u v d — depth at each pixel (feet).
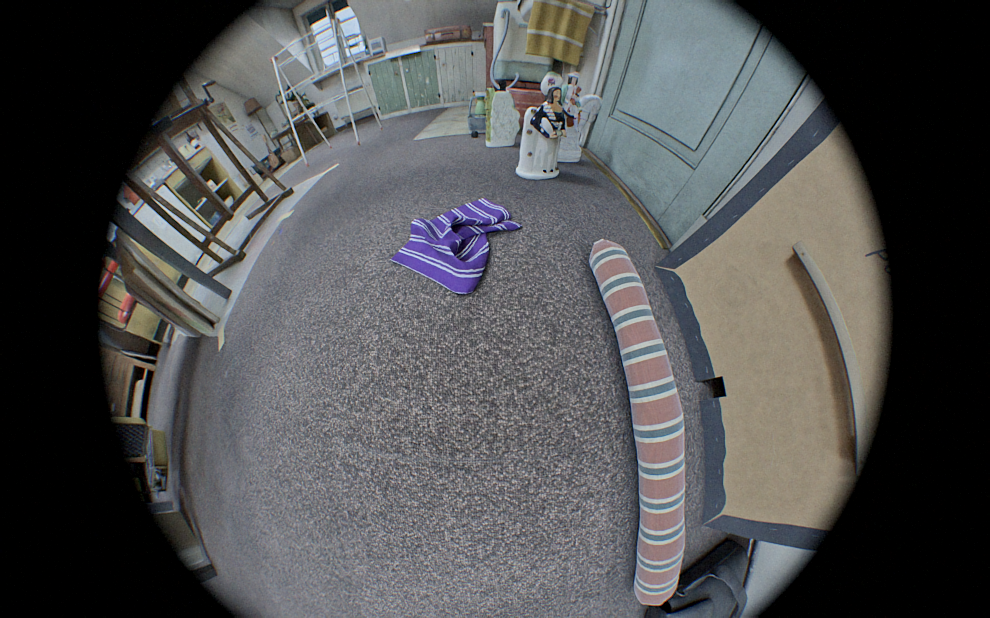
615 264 0.906
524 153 1.457
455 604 0.319
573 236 1.297
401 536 0.511
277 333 0.920
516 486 0.664
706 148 0.646
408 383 0.853
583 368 0.899
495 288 1.083
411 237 1.243
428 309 1.022
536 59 1.811
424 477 0.668
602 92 1.428
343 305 1.025
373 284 1.091
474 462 0.712
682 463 0.476
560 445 0.744
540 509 0.610
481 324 0.991
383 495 0.604
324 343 0.914
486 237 1.239
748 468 0.316
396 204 1.472
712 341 0.749
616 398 0.829
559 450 0.734
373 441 0.719
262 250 1.362
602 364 0.906
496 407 0.822
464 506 0.616
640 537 0.418
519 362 0.912
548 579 0.409
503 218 1.283
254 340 0.878
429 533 0.537
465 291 1.031
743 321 0.549
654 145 1.134
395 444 0.724
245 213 2.247
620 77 1.011
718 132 0.466
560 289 1.091
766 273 0.395
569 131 1.621
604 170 1.959
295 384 0.789
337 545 0.406
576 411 0.810
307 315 0.989
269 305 1.019
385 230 1.313
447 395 0.838
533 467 0.703
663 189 1.250
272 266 1.217
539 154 1.464
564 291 1.086
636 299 0.811
